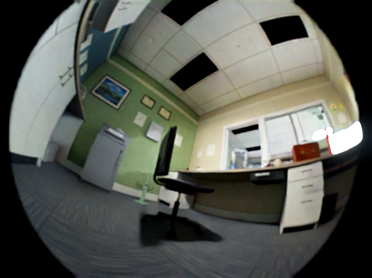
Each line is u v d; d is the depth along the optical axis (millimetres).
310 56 599
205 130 3059
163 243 463
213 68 2007
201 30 1295
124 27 1151
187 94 2882
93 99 1529
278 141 3536
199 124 3391
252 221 1164
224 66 1884
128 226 544
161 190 2113
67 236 107
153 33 1443
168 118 2700
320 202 276
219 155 2334
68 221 198
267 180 908
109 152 1294
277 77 1572
